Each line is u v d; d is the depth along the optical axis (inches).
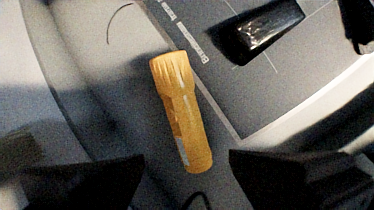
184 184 10.71
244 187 3.64
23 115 6.44
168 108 8.17
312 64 7.36
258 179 3.04
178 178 10.72
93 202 2.26
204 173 10.15
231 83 8.66
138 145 10.94
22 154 4.80
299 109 7.98
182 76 7.56
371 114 5.80
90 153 8.64
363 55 6.33
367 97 6.66
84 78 11.04
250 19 6.84
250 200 3.32
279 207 2.29
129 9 9.19
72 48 10.87
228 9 7.91
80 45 10.61
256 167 3.14
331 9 6.42
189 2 8.30
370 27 5.10
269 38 6.88
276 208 2.37
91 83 10.95
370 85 6.48
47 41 9.40
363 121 5.97
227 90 8.78
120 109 10.71
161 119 10.08
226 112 9.03
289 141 8.45
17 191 4.38
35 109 7.26
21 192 4.51
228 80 8.67
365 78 6.53
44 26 9.62
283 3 6.70
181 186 10.81
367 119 5.82
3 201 3.59
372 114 5.74
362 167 5.00
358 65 6.54
